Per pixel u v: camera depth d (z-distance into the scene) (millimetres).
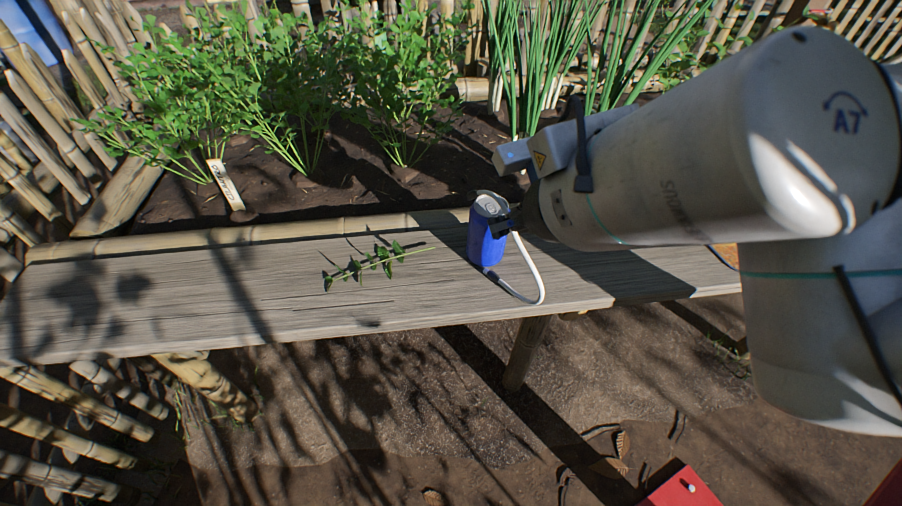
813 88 146
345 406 1231
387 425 1191
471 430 1181
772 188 146
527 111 758
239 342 558
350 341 1394
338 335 577
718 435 1160
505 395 1257
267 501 1043
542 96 696
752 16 857
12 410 707
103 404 936
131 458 1003
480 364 1332
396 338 1403
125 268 637
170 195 833
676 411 1215
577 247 318
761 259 229
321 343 1388
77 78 943
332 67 699
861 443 1131
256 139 1001
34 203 803
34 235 791
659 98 209
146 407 1088
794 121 143
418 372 1312
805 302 207
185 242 688
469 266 641
